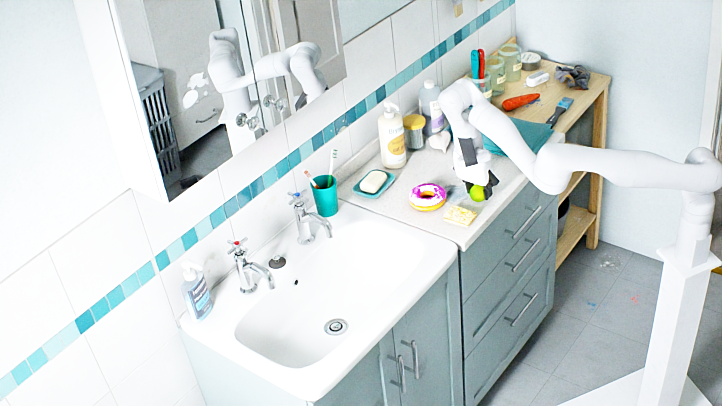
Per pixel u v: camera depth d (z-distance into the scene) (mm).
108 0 1434
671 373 2296
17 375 1640
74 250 1691
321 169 2335
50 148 1576
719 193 3530
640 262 3228
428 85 2482
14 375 1632
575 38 2930
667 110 2836
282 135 2153
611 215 3267
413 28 2503
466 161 2081
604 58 2896
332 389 1836
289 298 2137
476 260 2260
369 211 2289
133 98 1558
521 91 2849
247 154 2064
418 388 2225
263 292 2061
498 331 2586
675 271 2063
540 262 2691
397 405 2132
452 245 2130
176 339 2041
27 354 1651
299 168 2253
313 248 2184
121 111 1608
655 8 2646
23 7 1421
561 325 3004
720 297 2995
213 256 2070
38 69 1495
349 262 2292
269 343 2090
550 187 1865
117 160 1735
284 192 2229
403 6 2438
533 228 2546
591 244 3317
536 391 2760
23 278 1595
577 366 2826
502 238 2365
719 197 3506
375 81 2423
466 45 2800
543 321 3034
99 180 1708
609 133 3062
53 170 1598
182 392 2115
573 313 3046
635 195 3135
